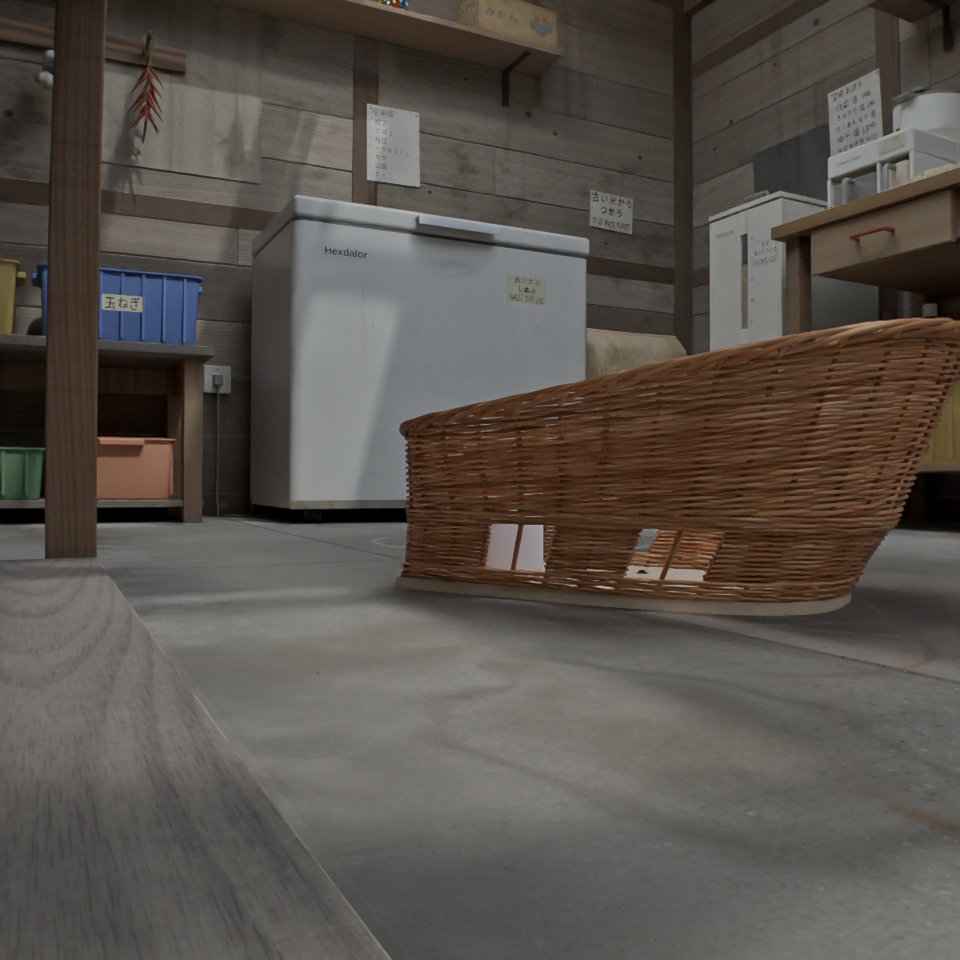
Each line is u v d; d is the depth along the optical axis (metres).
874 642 0.646
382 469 2.326
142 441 2.244
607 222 3.374
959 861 0.270
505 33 2.952
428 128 3.036
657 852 0.281
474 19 2.928
